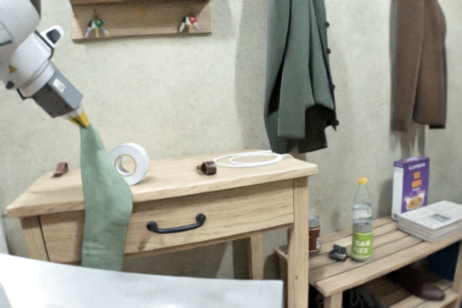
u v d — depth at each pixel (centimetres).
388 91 117.8
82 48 82.1
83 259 54.4
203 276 101.6
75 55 81.8
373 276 82.0
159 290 33.2
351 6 108.1
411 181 112.3
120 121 88.0
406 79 110.0
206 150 97.1
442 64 103.8
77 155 85.2
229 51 95.7
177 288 33.6
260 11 97.3
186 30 89.6
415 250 90.8
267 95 92.1
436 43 103.9
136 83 88.2
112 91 86.3
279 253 101.9
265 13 97.9
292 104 86.8
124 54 86.1
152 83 89.6
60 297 31.4
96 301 30.9
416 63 105.7
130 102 88.3
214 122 96.9
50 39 45.6
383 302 107.0
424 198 116.9
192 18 87.8
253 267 99.9
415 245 94.0
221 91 96.4
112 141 87.9
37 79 43.6
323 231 114.9
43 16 77.3
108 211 55.0
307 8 84.8
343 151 113.5
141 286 34.1
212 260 102.0
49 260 54.9
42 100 48.1
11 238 80.9
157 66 89.5
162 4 86.5
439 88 105.4
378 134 118.3
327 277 84.4
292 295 74.4
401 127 114.5
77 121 53.2
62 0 78.4
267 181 64.9
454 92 132.5
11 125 78.1
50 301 30.4
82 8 79.5
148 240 59.8
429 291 102.8
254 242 98.8
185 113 93.7
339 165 113.6
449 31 127.9
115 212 55.2
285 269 104.7
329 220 115.2
